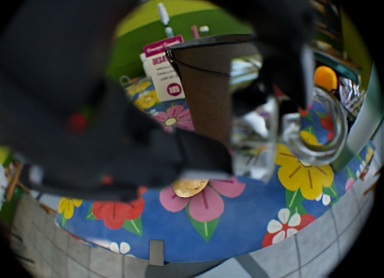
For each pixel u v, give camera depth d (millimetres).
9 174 844
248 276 210
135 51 672
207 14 522
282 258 310
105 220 144
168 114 299
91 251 577
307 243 282
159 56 283
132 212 150
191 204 142
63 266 356
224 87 118
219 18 535
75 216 152
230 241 96
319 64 303
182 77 146
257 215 106
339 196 57
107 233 127
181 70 137
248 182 51
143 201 160
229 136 166
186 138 51
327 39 375
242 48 87
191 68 111
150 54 283
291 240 370
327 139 121
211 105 141
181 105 313
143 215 144
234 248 88
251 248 81
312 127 152
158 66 299
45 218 817
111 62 699
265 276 180
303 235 343
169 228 125
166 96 345
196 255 94
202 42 184
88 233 127
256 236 89
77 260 472
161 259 95
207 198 143
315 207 75
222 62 100
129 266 502
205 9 499
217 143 68
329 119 141
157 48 271
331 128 128
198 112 166
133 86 555
